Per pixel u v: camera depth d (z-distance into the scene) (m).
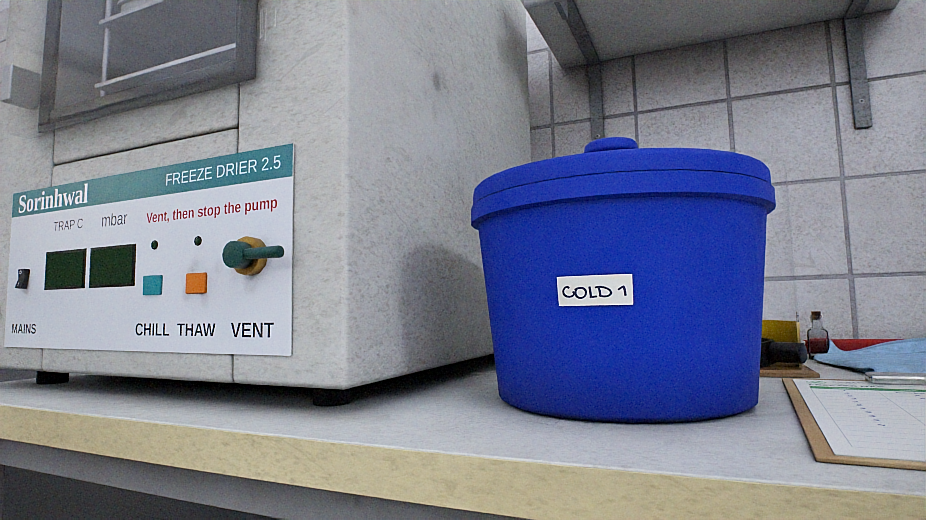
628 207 0.362
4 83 0.582
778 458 0.278
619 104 0.980
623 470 0.269
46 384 0.616
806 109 0.860
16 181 0.609
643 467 0.269
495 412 0.419
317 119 0.440
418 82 0.547
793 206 0.857
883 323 0.796
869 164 0.819
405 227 0.506
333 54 0.439
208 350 0.464
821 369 0.629
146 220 0.510
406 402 0.471
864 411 0.368
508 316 0.420
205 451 0.378
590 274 0.370
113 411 0.444
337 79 0.435
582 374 0.374
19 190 0.605
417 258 0.524
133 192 0.520
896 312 0.791
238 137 0.478
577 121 1.010
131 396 0.523
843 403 0.399
